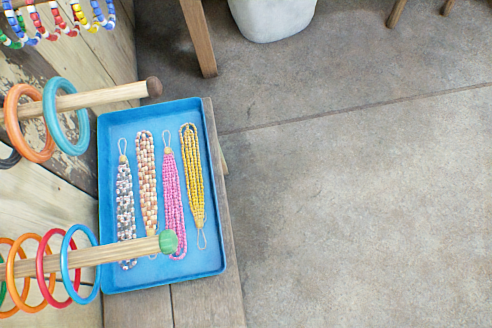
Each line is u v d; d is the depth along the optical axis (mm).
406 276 989
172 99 1241
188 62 1292
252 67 1266
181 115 800
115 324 657
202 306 658
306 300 984
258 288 1003
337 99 1198
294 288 997
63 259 310
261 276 1014
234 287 666
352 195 1079
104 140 773
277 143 1156
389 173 1095
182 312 657
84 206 692
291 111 1194
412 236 1025
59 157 637
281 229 1057
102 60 942
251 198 1096
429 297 965
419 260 1001
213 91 1242
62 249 313
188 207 724
